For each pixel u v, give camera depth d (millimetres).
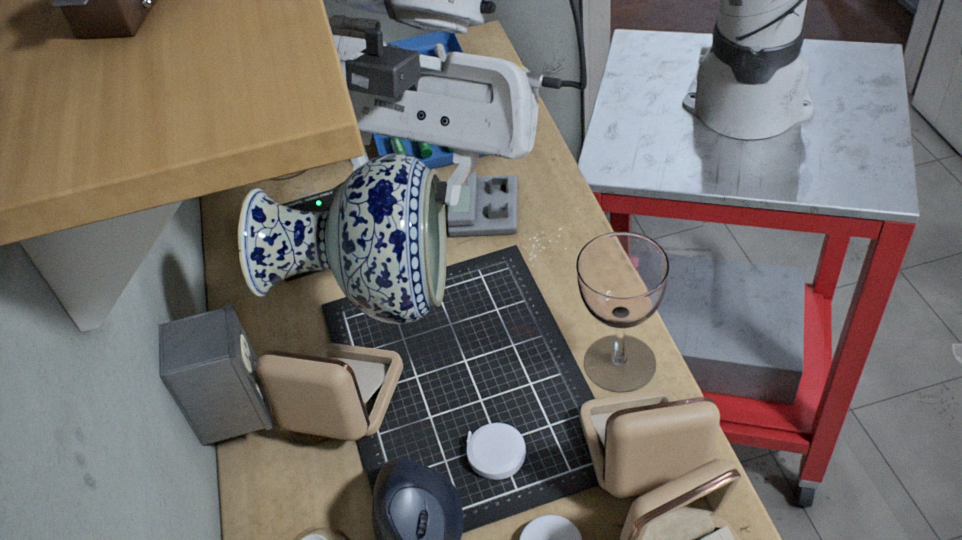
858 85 1306
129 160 375
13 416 434
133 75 420
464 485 767
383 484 699
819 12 2804
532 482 762
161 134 386
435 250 763
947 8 2201
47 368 491
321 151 385
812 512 1670
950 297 1984
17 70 434
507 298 909
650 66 1389
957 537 1610
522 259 945
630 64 1398
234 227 1029
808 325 1697
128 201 376
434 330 889
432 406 826
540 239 967
